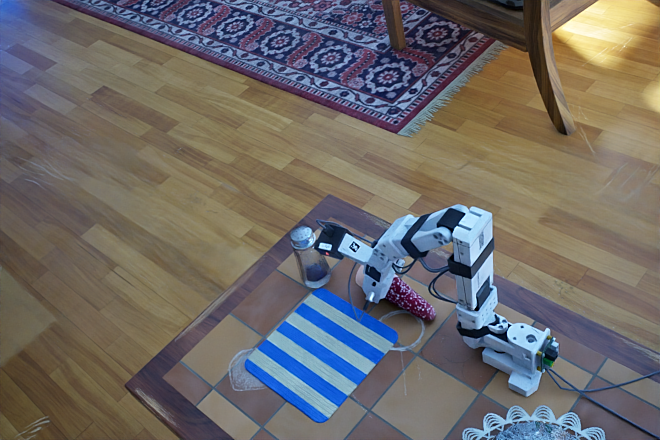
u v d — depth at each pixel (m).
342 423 0.957
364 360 1.016
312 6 2.806
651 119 1.973
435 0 2.134
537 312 1.017
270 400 1.005
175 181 2.219
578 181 1.867
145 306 1.875
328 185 2.059
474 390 0.951
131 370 1.736
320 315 1.089
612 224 1.744
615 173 1.859
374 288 0.999
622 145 1.926
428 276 1.102
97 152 2.418
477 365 0.976
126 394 1.689
